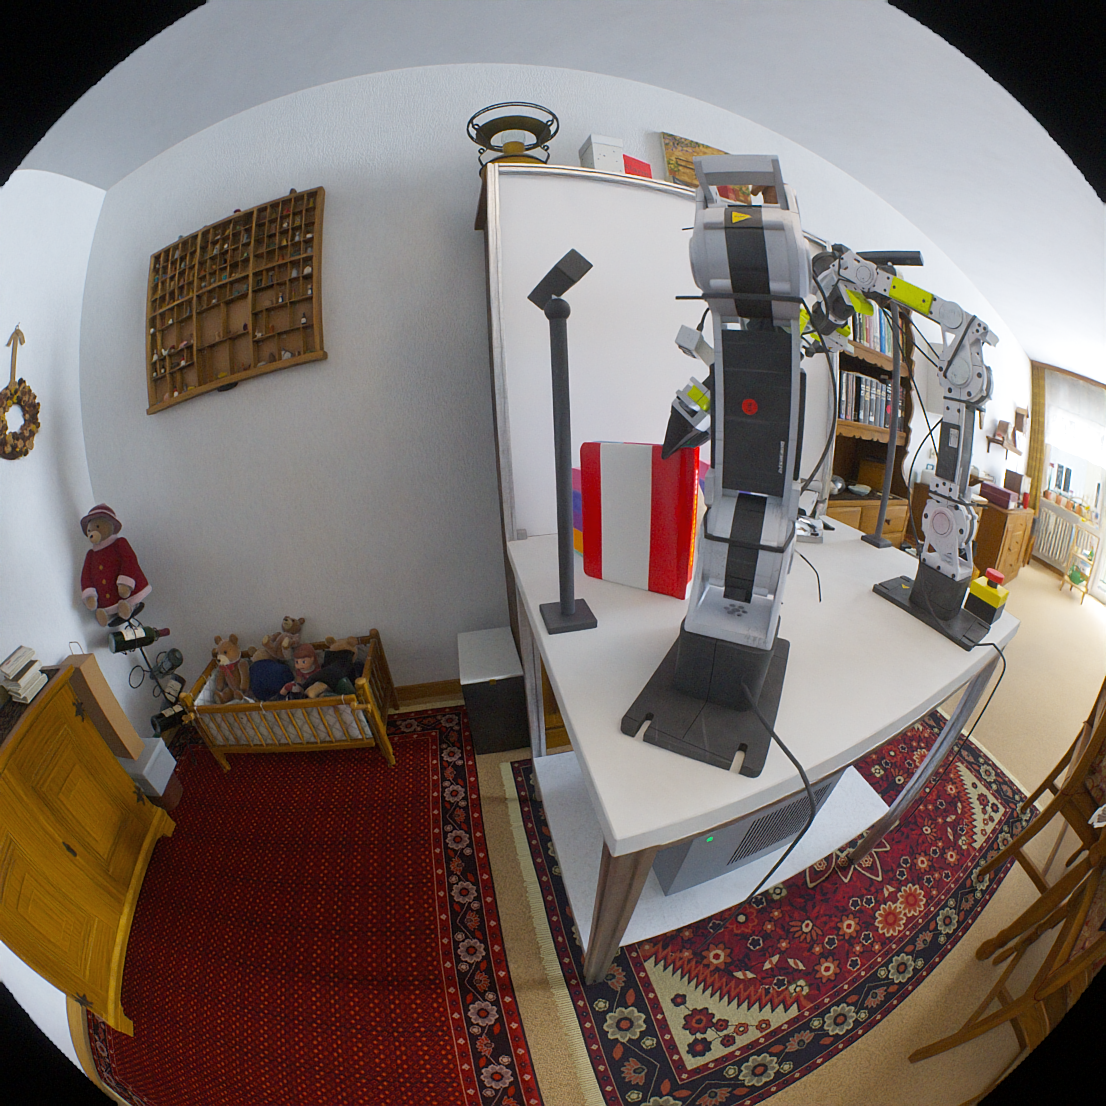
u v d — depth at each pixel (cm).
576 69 61.0
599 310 64.3
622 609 52.7
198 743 120.9
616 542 56.7
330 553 126.6
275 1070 24.3
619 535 56.0
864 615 46.6
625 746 31.7
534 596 57.1
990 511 178.4
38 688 41.2
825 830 68.6
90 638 84.0
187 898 60.9
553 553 71.7
